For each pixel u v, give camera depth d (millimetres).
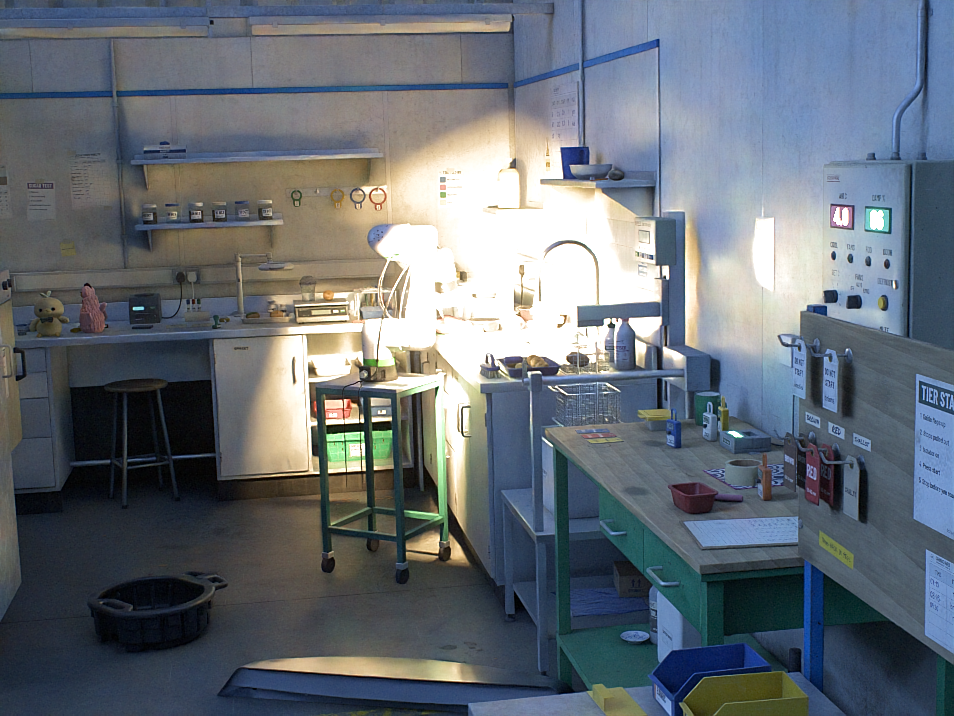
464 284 6614
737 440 3755
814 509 2262
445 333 6293
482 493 5173
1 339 5182
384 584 5505
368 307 7222
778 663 3958
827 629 3681
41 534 6413
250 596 5403
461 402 5440
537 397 4341
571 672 4272
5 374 5546
